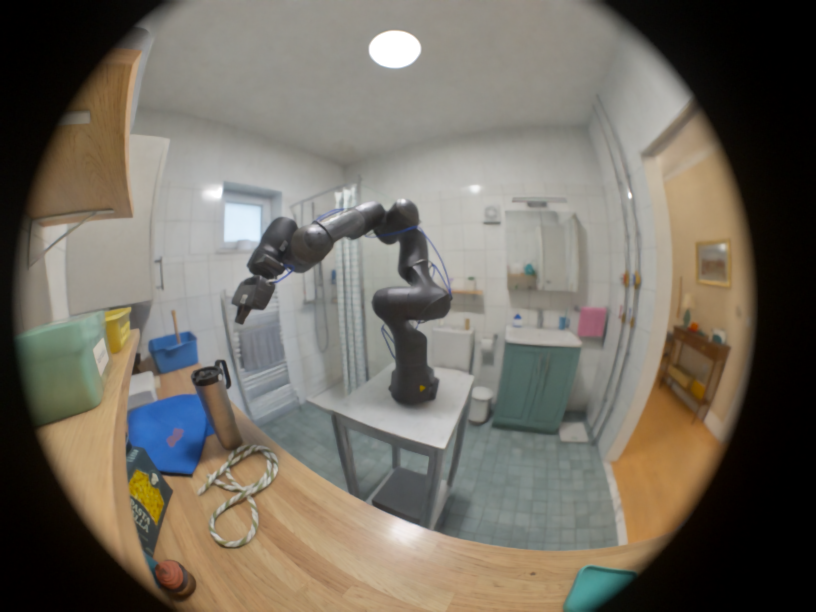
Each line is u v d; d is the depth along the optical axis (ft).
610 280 3.878
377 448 4.774
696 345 1.823
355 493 2.371
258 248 1.618
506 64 2.228
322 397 7.059
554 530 1.590
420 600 0.334
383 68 2.871
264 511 0.820
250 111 3.502
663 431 1.906
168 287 3.245
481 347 5.859
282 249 1.766
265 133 4.667
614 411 2.792
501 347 5.903
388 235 2.635
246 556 0.461
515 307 5.556
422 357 2.245
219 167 3.866
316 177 6.808
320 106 4.018
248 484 1.006
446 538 0.699
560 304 4.825
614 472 2.016
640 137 1.297
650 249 1.986
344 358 5.470
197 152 3.222
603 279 4.005
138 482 0.405
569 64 1.486
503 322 5.795
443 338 6.247
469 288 5.868
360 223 2.049
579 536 1.188
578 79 1.747
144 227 1.348
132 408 1.125
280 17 1.143
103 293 0.975
